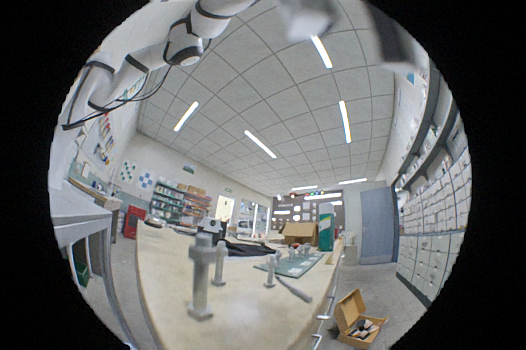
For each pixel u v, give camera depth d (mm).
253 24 659
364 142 2277
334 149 2802
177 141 3125
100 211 154
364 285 1085
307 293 102
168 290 66
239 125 2519
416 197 822
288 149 3136
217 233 429
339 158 3107
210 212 4429
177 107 1979
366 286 1028
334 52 833
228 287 111
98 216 129
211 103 1968
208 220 423
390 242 1763
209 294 85
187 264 149
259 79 1500
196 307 50
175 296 62
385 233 1968
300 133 2532
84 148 355
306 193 4030
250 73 1408
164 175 3234
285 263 237
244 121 2400
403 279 569
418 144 710
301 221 3906
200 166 4353
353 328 306
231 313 62
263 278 154
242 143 3109
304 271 178
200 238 70
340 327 349
